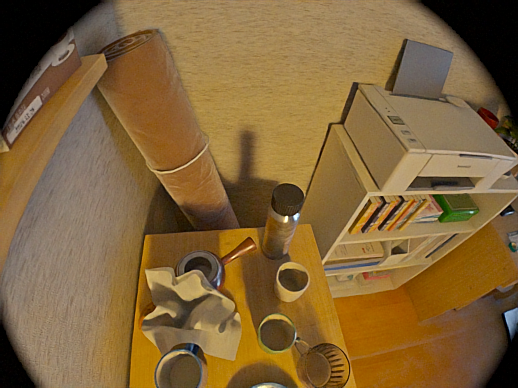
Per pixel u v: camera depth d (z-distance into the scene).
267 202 1.084
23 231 0.234
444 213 0.876
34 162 0.129
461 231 0.893
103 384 0.364
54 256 0.288
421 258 1.138
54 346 0.263
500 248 0.869
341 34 0.551
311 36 0.551
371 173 0.621
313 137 0.818
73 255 0.332
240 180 0.945
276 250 0.545
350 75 0.646
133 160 0.605
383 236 0.842
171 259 0.568
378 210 0.741
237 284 0.547
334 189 0.777
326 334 0.499
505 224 0.911
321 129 0.794
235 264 0.574
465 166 0.538
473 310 1.425
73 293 0.322
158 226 0.809
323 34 0.549
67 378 0.274
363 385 1.160
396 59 0.613
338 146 0.727
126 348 0.477
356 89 0.685
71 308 0.313
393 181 0.556
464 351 1.270
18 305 0.213
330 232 0.829
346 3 0.489
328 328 0.507
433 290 1.261
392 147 0.528
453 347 1.285
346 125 0.724
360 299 1.428
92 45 0.374
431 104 0.615
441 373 1.199
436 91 0.655
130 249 0.556
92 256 0.386
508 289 1.269
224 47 0.551
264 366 0.456
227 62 0.582
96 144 0.414
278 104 0.701
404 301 1.438
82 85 0.181
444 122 0.563
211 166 0.613
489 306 1.444
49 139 0.143
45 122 0.144
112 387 0.392
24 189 0.120
